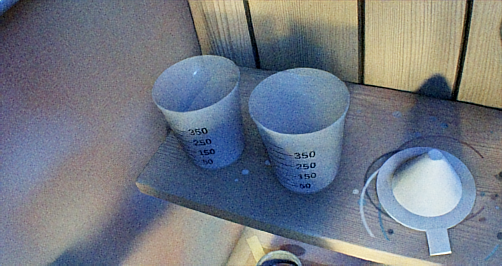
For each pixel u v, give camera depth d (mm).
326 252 857
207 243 775
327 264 836
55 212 415
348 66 542
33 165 377
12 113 343
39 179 387
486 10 400
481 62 449
